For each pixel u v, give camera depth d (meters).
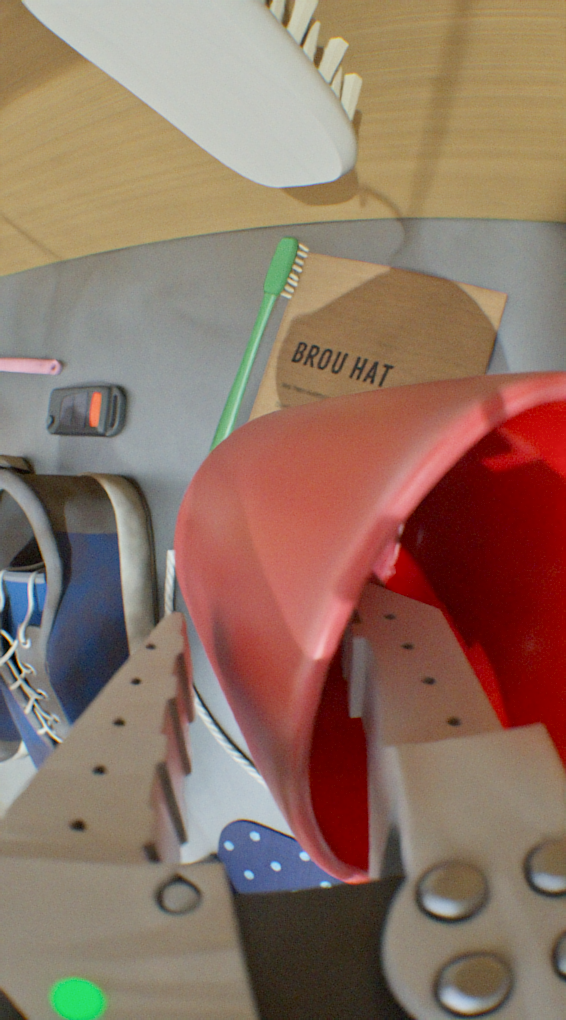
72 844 0.055
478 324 0.289
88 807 0.061
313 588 0.076
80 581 0.335
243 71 0.111
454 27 0.135
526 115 0.178
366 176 0.264
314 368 0.334
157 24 0.093
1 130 0.221
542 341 0.276
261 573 0.092
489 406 0.077
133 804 0.062
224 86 0.118
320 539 0.080
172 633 0.100
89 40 0.097
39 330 0.462
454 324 0.295
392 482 0.075
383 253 0.317
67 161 0.264
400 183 0.266
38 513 0.312
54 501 0.329
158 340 0.395
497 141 0.204
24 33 0.144
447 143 0.216
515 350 0.283
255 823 0.355
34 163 0.264
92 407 0.404
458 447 0.076
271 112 0.129
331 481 0.087
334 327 0.328
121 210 0.338
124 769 0.068
